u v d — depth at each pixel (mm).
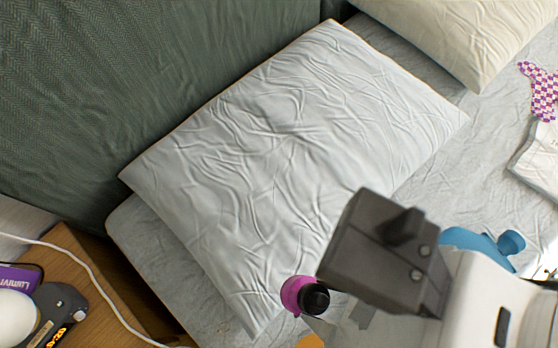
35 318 520
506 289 157
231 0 561
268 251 510
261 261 507
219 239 519
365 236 123
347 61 630
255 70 654
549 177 648
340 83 599
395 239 116
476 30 687
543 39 820
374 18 801
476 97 746
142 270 617
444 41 702
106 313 610
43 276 631
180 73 591
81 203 624
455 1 703
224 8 562
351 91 592
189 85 631
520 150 681
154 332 642
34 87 410
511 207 646
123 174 609
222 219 523
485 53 678
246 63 718
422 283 121
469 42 685
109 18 423
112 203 695
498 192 659
